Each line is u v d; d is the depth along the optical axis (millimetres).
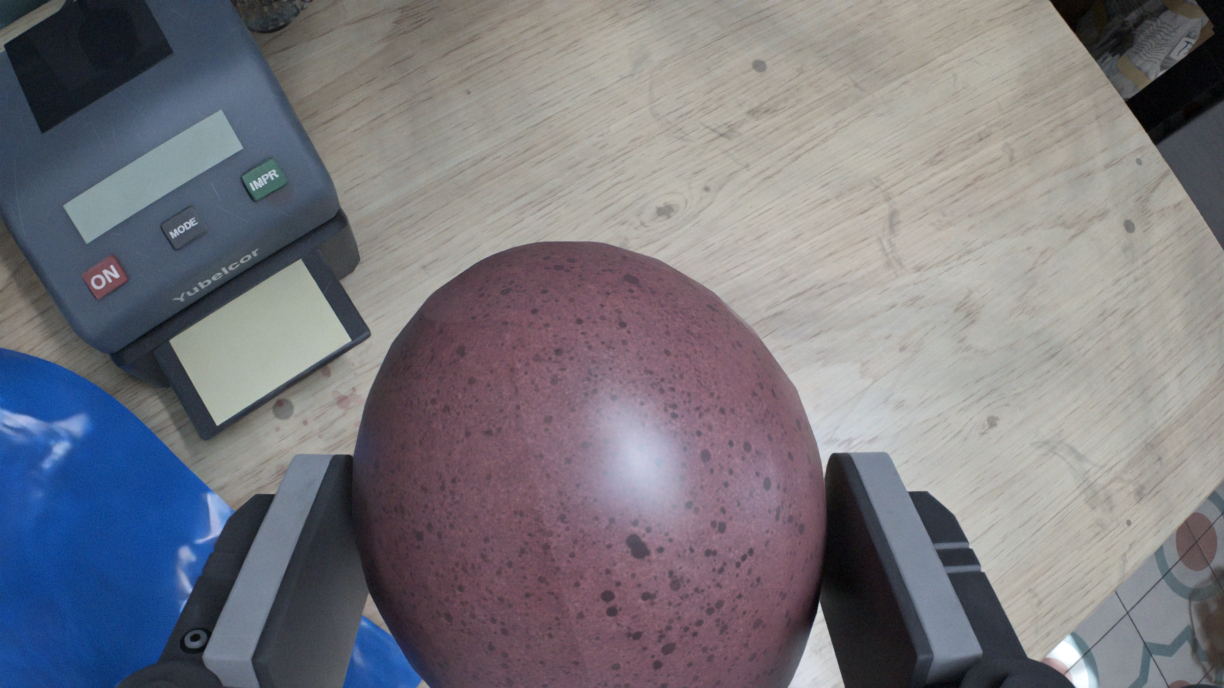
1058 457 460
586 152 457
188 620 87
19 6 425
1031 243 488
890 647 88
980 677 76
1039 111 511
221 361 354
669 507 85
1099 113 519
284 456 400
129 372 357
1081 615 442
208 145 315
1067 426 465
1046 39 526
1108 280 491
